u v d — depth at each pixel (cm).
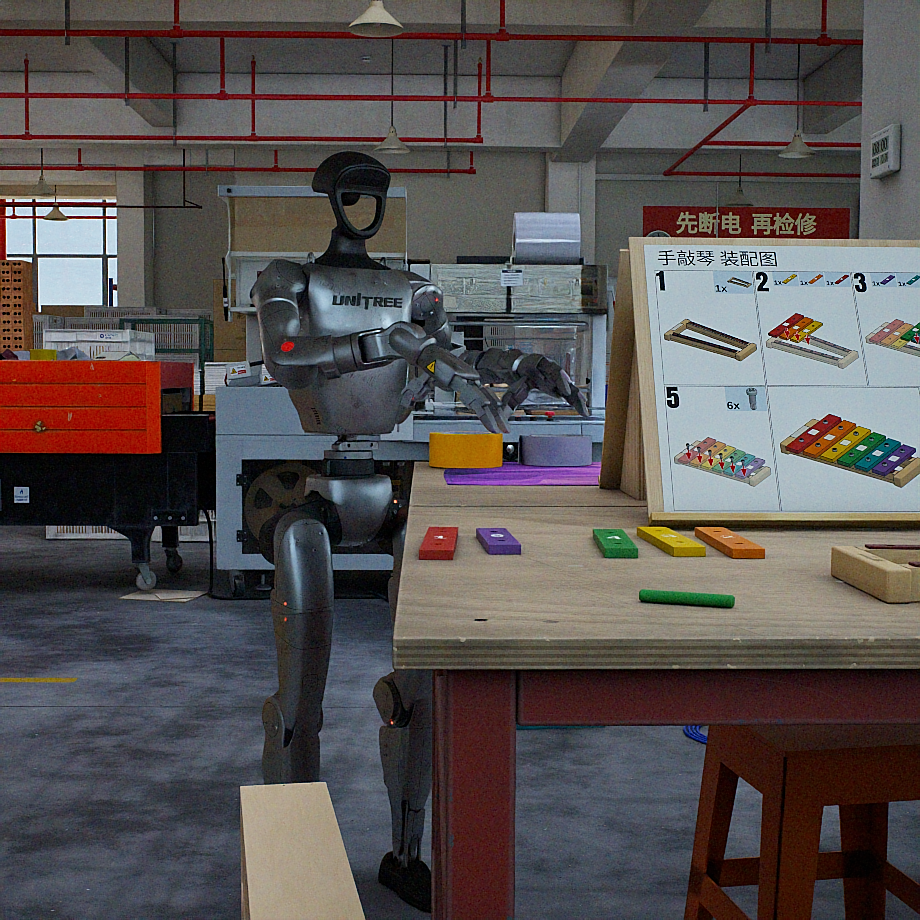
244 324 1050.6
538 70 1266.9
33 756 319.0
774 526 121.0
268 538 218.0
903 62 348.8
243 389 538.2
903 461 123.8
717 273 132.0
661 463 123.1
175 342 1064.9
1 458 542.6
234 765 313.1
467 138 1173.2
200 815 277.4
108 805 283.3
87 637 463.2
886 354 128.6
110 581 587.8
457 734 74.1
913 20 341.5
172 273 1473.0
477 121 1173.7
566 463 199.4
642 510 137.5
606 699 74.1
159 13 834.5
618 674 74.1
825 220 1436.1
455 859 74.5
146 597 543.1
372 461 226.8
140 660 426.8
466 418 567.2
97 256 1969.6
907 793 174.0
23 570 618.5
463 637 70.8
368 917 225.8
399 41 1158.8
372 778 303.8
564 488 163.5
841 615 77.6
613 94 1047.4
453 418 566.2
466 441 194.6
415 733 231.8
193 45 1175.2
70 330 722.9
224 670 413.3
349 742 333.4
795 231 1436.1
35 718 354.1
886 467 123.5
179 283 1474.0
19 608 519.0
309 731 219.1
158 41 1161.1
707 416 125.3
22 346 822.9
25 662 422.5
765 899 173.3
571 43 1162.2
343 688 390.7
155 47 1182.6
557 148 1301.4
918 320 130.3
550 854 256.1
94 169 1343.9
